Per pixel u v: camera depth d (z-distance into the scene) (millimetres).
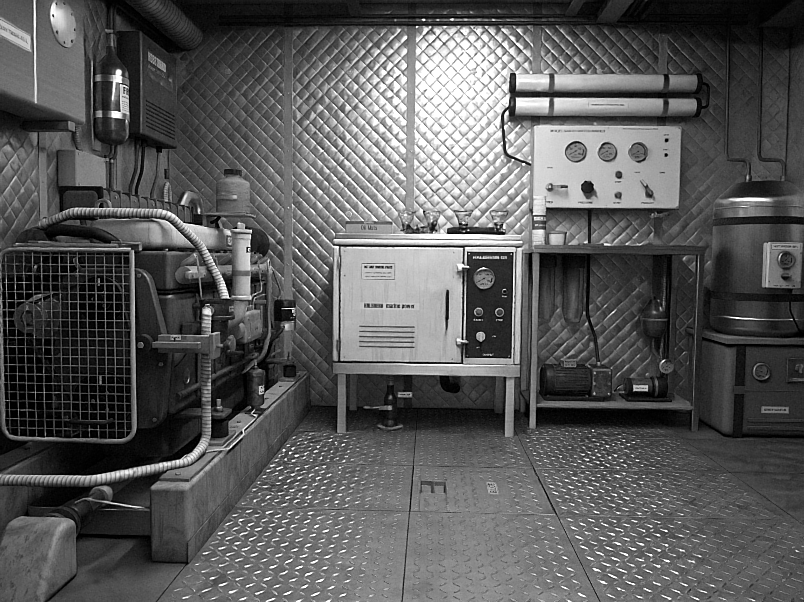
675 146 3157
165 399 1873
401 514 1987
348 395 3416
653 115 3196
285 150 3354
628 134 3163
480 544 1782
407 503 2078
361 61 3314
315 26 3313
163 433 2023
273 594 1504
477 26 3281
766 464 2508
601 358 3351
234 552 1716
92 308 1807
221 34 3335
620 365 3349
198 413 1999
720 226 3025
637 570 1638
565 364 3125
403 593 1516
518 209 3325
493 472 2390
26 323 1823
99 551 1710
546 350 3360
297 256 3385
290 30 3318
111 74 2566
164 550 1647
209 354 1792
